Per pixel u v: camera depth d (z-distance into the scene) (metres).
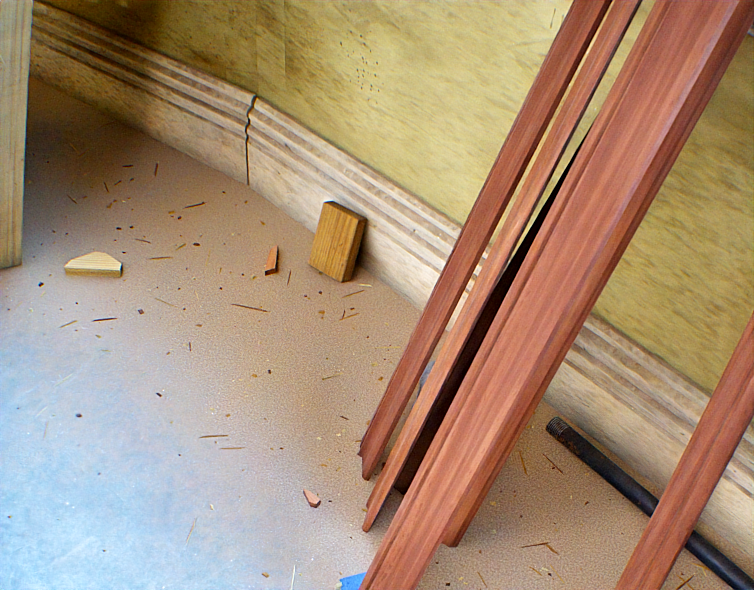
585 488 1.198
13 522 1.119
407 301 1.390
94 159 1.575
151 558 1.101
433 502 0.937
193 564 1.099
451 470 0.911
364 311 1.372
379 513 1.157
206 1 1.403
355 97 1.298
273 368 1.294
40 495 1.145
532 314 0.808
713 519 1.163
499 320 0.837
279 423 1.235
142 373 1.276
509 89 1.102
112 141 1.610
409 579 0.979
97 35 1.581
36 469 1.169
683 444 1.144
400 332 1.349
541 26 1.025
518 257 0.965
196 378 1.275
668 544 0.874
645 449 1.191
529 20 1.032
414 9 1.142
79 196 1.510
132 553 1.103
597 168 0.735
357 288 1.401
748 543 1.139
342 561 1.113
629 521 1.171
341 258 1.384
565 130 0.795
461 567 1.117
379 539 1.135
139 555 1.102
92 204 1.498
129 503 1.146
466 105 1.162
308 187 1.429
